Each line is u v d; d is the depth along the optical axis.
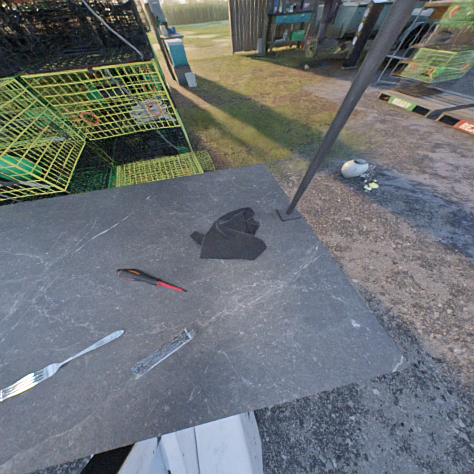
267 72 4.030
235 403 0.243
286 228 0.420
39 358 0.287
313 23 5.343
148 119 0.908
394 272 1.055
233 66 4.578
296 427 0.699
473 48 1.947
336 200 1.447
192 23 15.417
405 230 1.234
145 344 0.291
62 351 0.291
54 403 0.253
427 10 2.903
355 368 0.258
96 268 0.382
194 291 0.340
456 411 0.702
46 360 0.285
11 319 0.327
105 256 0.400
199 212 0.468
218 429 0.475
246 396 0.246
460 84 2.909
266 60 4.803
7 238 0.448
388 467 0.629
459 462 0.628
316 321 0.298
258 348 0.279
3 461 0.222
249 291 0.335
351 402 0.734
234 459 0.442
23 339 0.305
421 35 3.716
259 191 0.506
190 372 0.266
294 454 0.658
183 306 0.324
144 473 0.332
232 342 0.286
